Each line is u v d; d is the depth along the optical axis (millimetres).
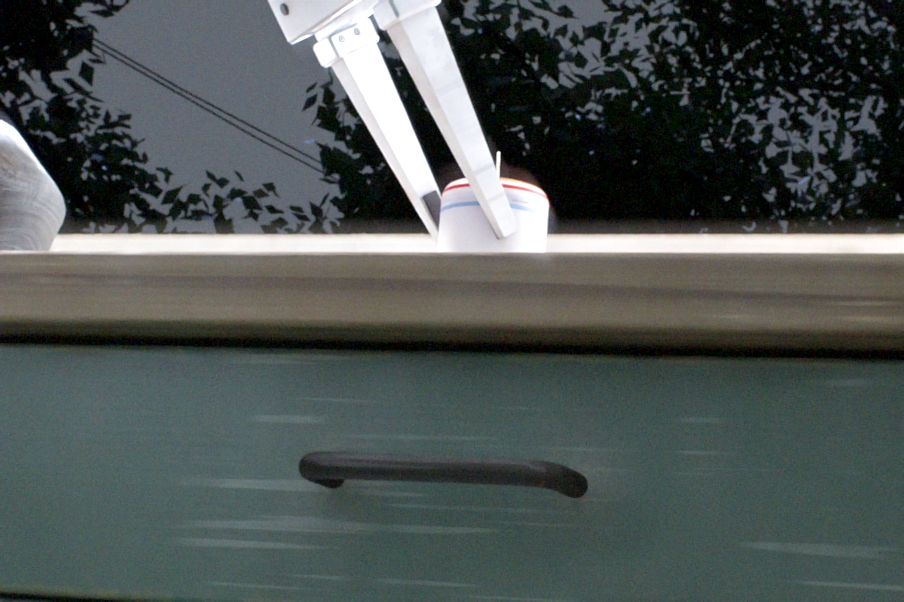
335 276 915
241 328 934
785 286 851
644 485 880
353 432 925
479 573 895
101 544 954
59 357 979
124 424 962
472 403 911
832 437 859
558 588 883
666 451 880
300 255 922
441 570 901
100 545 954
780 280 852
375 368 928
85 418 968
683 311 863
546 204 1097
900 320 834
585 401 895
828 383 864
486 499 900
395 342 936
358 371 930
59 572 957
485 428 907
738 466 869
